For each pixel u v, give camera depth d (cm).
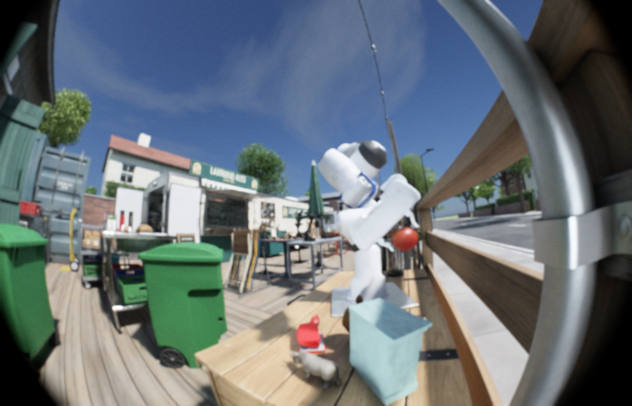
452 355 23.9
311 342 36.6
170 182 335.7
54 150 142.7
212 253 96.4
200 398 46.2
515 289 16.6
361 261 70.3
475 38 9.1
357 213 74.6
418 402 15.2
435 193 61.9
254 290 238.4
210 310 87.9
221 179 485.8
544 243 5.7
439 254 82.7
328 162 50.1
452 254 57.9
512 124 12.4
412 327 22.0
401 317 26.0
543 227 5.9
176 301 77.9
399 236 38.5
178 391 45.6
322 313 59.9
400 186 41.9
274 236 326.9
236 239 270.7
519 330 12.5
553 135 5.1
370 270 68.2
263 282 289.7
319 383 24.7
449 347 27.1
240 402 23.8
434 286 94.4
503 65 7.4
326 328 48.5
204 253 94.2
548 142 5.5
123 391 26.9
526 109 6.6
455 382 16.4
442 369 21.2
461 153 30.0
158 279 76.3
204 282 88.9
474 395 16.1
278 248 593.9
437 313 44.9
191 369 66.7
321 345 38.2
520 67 6.1
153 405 29.3
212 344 81.4
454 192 59.5
